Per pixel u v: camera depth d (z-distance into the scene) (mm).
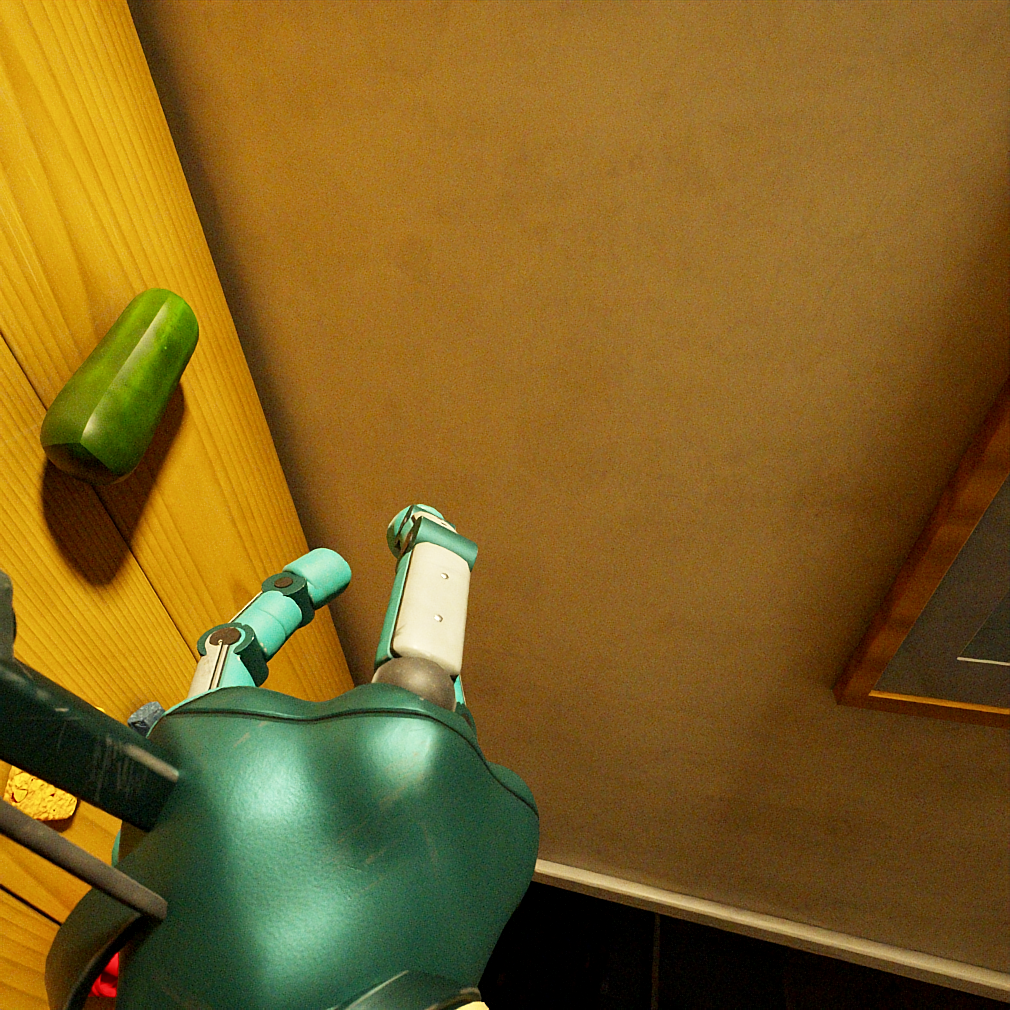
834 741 546
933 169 273
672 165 300
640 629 523
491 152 318
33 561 299
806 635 474
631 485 429
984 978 729
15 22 258
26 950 326
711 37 265
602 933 3075
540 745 696
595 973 2930
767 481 397
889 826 607
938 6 241
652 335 357
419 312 389
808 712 531
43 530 302
